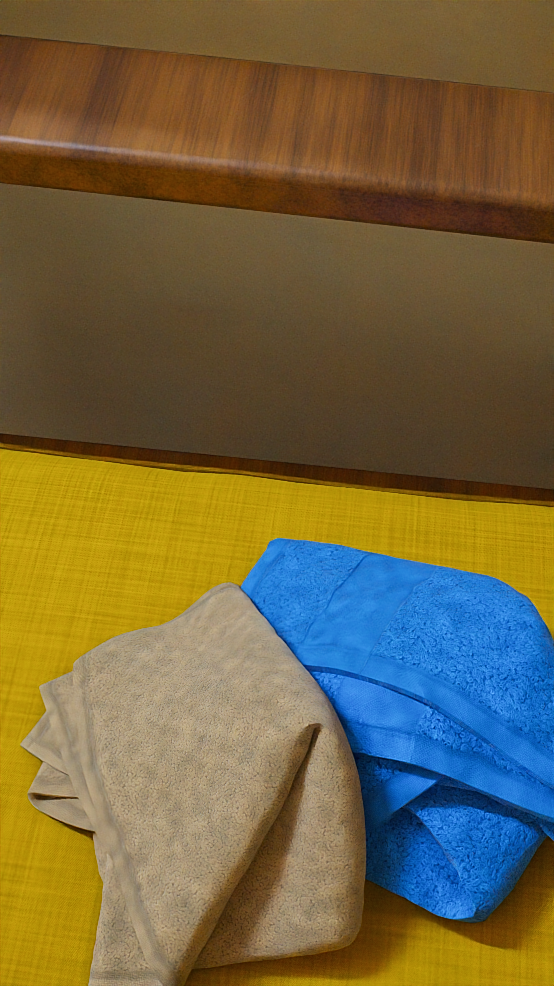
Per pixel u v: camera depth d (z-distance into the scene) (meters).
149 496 0.577
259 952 0.442
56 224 0.773
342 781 0.428
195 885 0.428
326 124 0.481
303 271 0.764
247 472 0.601
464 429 0.866
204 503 0.575
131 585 0.544
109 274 0.803
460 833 0.449
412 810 0.455
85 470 0.590
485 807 0.457
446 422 0.863
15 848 0.475
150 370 0.881
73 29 0.644
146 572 0.548
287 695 0.439
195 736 0.453
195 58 0.503
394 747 0.448
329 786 0.428
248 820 0.428
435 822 0.451
